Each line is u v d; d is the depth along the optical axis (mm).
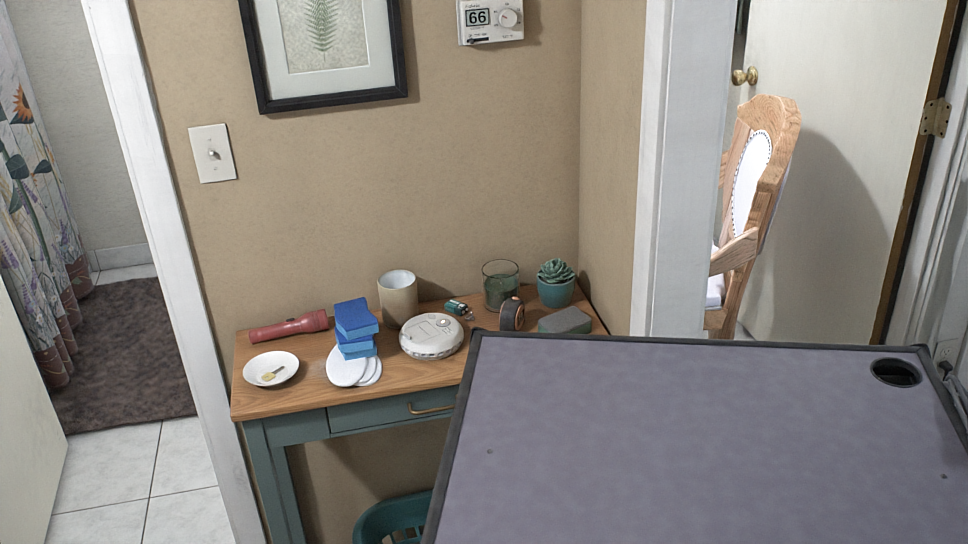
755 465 1012
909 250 2205
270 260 1713
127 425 2743
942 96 2055
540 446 1060
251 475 1981
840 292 2446
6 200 2659
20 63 3109
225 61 1498
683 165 1321
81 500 2457
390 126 1626
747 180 2385
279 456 1908
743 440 1050
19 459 2235
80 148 3380
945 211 2043
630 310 1574
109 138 3386
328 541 2142
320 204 1676
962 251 2118
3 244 2531
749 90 2731
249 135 1575
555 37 1609
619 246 1582
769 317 2857
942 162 2012
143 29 1442
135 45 1437
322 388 1587
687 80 1249
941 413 1074
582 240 1821
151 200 1582
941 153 2011
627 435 1069
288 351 1695
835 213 2404
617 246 1594
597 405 1123
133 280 3513
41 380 2508
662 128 1286
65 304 3093
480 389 1164
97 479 2531
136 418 2733
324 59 1530
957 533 907
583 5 1577
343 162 1642
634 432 1073
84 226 3545
